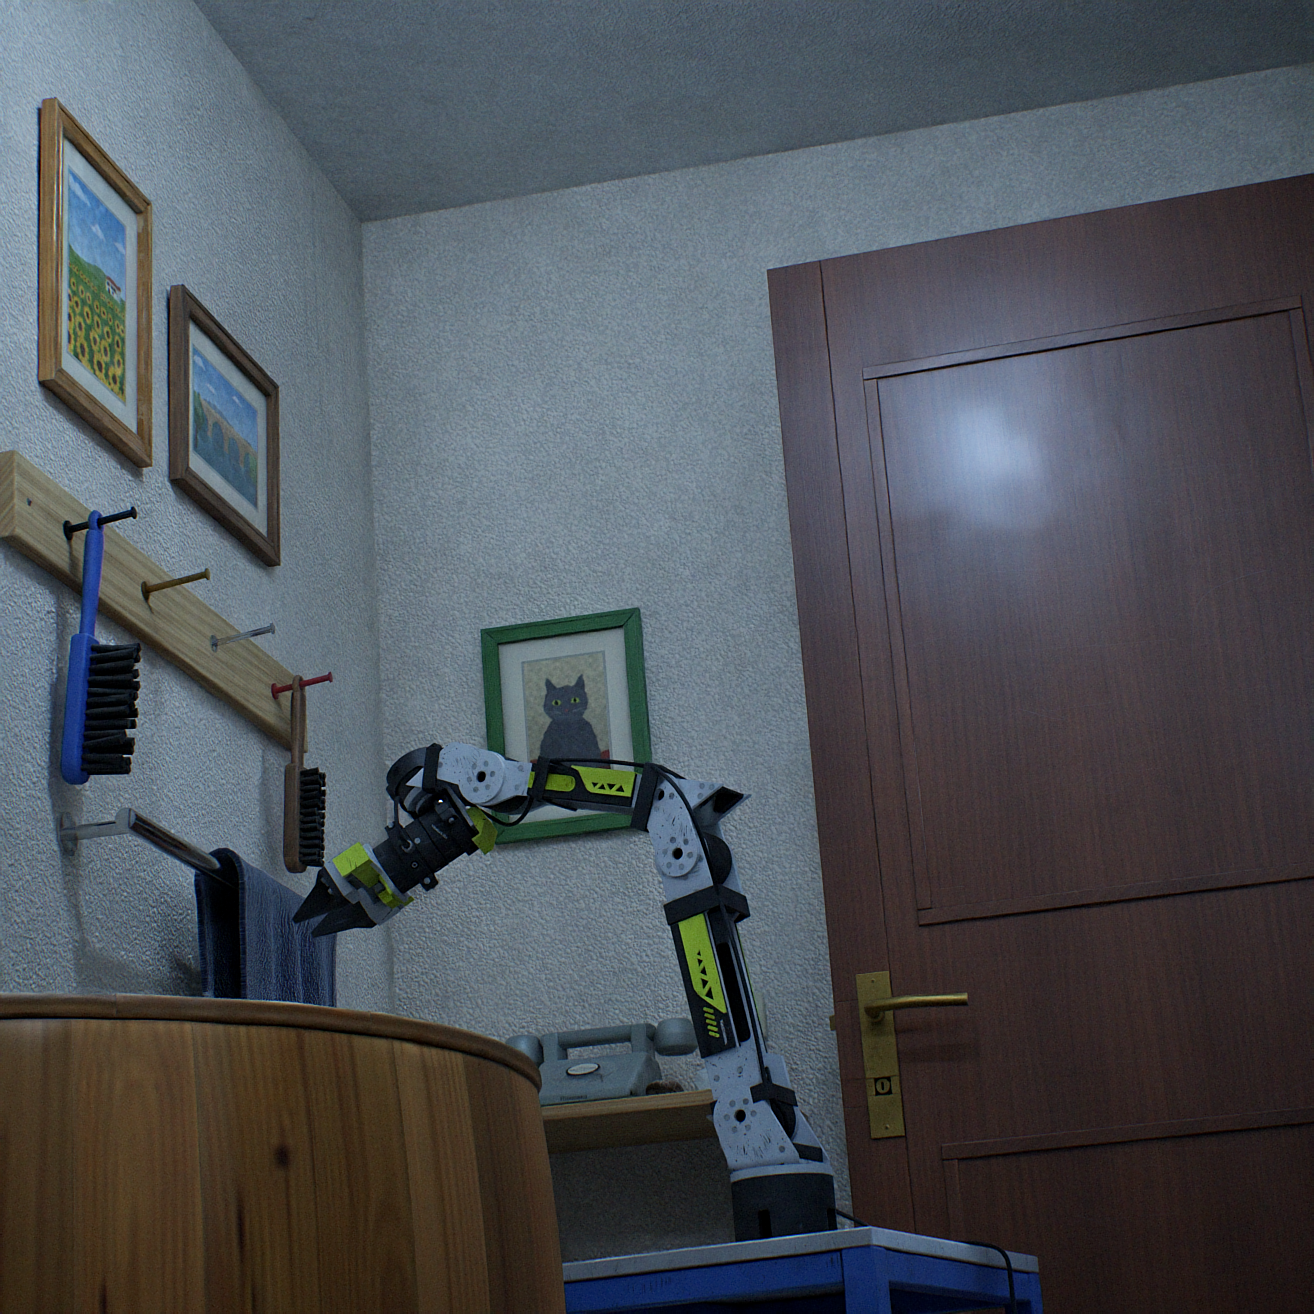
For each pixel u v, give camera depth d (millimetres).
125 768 2785
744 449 3922
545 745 3852
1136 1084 3286
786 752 3784
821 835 3468
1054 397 3549
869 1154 3344
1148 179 3900
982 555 3515
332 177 4020
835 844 3461
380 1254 1134
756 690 3818
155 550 3166
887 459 3584
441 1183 1175
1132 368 3533
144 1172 1082
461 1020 3780
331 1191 1125
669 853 2756
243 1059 1121
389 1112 1162
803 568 3572
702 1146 3659
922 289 3636
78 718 2796
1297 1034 3255
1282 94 3891
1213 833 3345
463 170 4027
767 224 4012
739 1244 2433
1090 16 3736
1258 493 3446
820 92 3882
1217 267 3541
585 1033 3614
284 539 3616
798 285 3684
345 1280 1117
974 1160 3310
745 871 3750
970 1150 3310
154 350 3249
